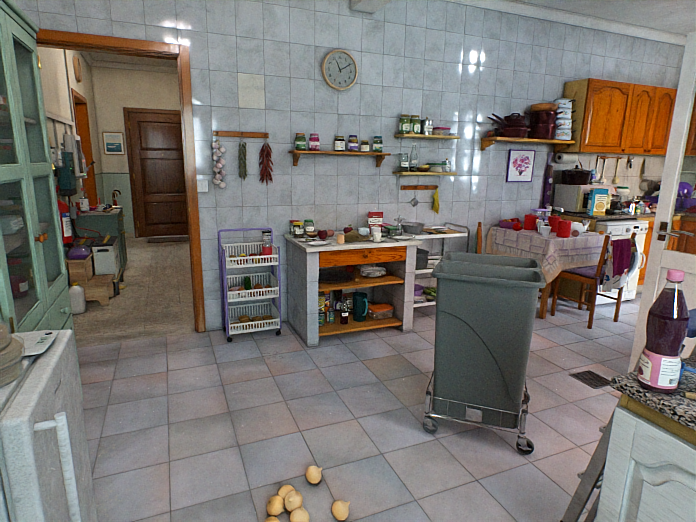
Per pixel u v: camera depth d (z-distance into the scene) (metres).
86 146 6.180
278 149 3.481
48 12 2.742
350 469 2.007
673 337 0.972
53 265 2.132
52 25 2.763
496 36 4.040
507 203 4.514
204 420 2.360
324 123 3.582
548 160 4.585
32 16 2.715
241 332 3.352
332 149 3.656
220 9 3.111
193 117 3.192
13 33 1.630
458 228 4.338
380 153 3.670
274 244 3.635
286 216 3.624
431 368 3.002
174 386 2.703
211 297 3.524
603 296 4.046
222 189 3.379
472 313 2.061
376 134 3.782
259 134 3.384
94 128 6.749
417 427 2.333
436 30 3.794
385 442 2.204
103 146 7.100
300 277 3.338
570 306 4.364
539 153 4.539
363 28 3.541
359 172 3.796
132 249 6.635
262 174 3.451
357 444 2.184
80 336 3.421
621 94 4.427
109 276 4.283
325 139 3.614
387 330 3.658
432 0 3.721
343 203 3.799
